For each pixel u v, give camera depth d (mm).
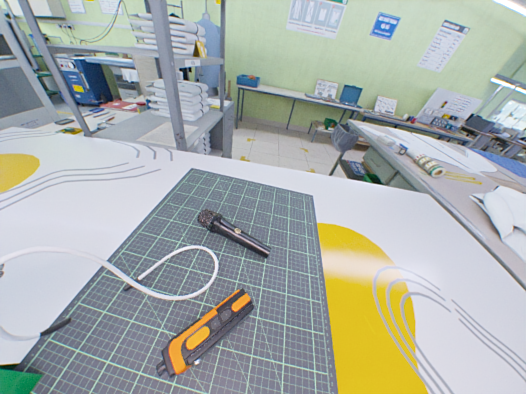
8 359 187
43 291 250
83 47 506
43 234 318
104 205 397
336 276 348
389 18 2372
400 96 3075
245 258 347
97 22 2715
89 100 2913
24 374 169
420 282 363
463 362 257
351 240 429
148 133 826
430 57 2613
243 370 221
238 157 2429
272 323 267
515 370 252
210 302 277
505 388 232
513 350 276
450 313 318
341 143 1428
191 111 992
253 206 467
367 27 2484
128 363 208
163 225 377
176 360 179
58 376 186
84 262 294
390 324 291
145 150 612
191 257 331
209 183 515
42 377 182
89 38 2913
